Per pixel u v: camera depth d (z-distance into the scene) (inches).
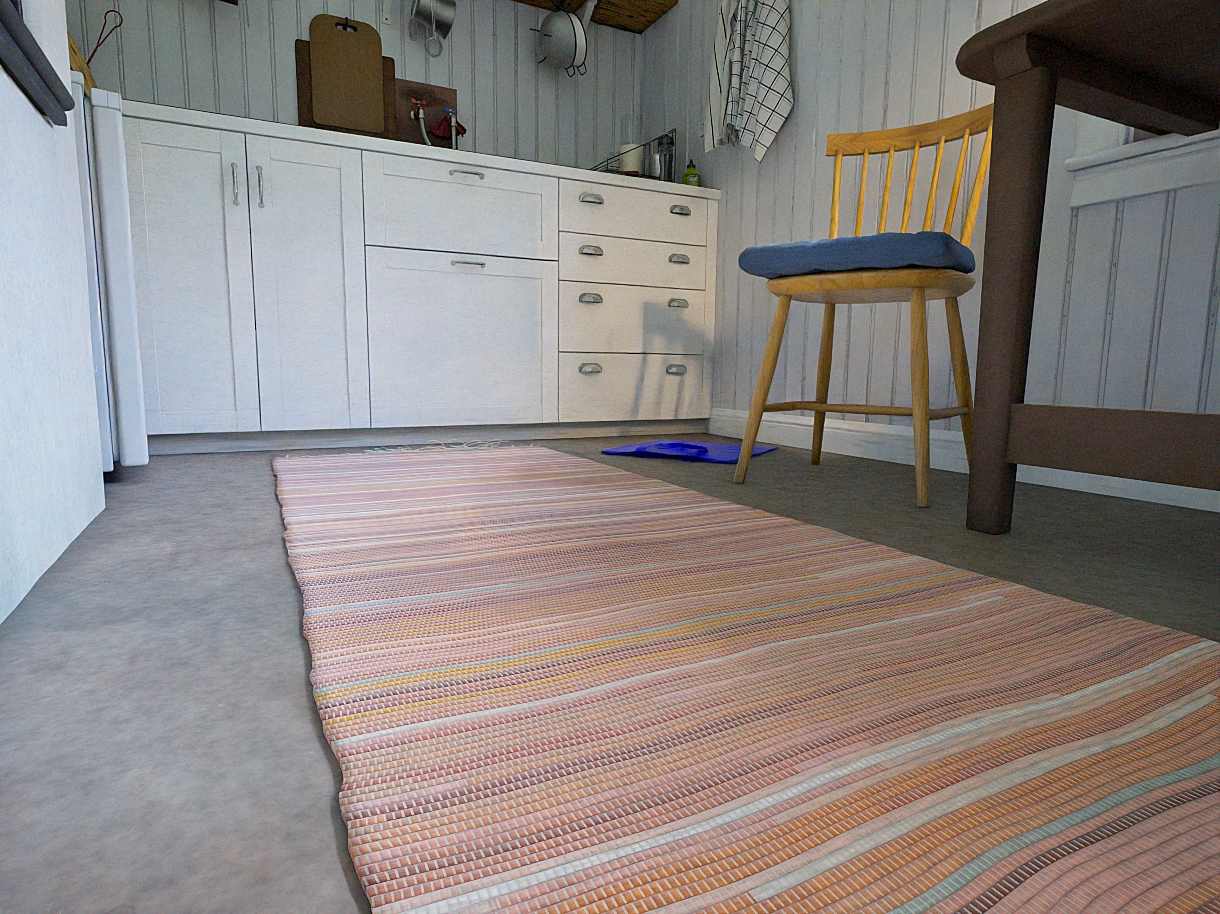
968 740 18.76
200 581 32.31
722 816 15.48
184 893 13.35
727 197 100.56
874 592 31.09
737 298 99.77
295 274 78.46
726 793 16.32
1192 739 18.94
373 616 27.48
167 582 32.11
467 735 18.74
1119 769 17.47
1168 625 28.03
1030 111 39.64
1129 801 16.18
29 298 33.52
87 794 16.37
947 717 19.99
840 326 82.77
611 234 95.12
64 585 31.52
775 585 31.94
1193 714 20.32
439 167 83.82
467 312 87.79
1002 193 41.34
